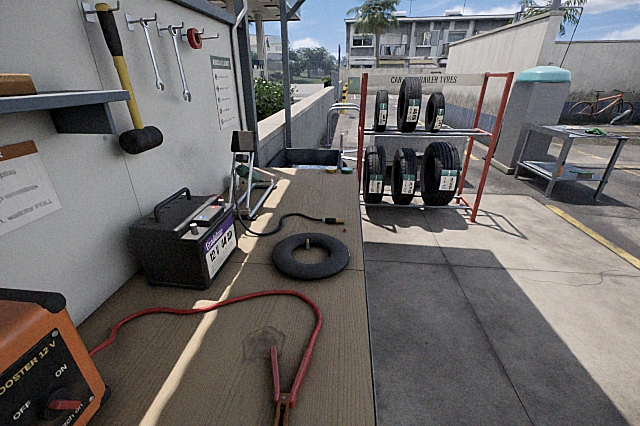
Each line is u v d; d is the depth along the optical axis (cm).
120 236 73.6
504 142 449.9
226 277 77.8
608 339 164.3
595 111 827.2
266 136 211.2
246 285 74.8
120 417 46.0
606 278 213.2
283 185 142.8
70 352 40.0
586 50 813.7
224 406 47.4
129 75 74.3
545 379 143.0
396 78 288.5
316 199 126.4
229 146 139.5
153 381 51.4
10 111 36.6
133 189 77.6
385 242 261.0
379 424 125.1
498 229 281.5
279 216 111.4
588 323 174.9
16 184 49.7
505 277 215.0
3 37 47.1
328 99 841.5
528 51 478.9
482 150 574.9
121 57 64.9
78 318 62.8
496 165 465.2
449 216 308.0
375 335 167.8
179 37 95.2
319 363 54.4
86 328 62.3
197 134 109.3
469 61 714.9
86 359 43.0
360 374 52.4
